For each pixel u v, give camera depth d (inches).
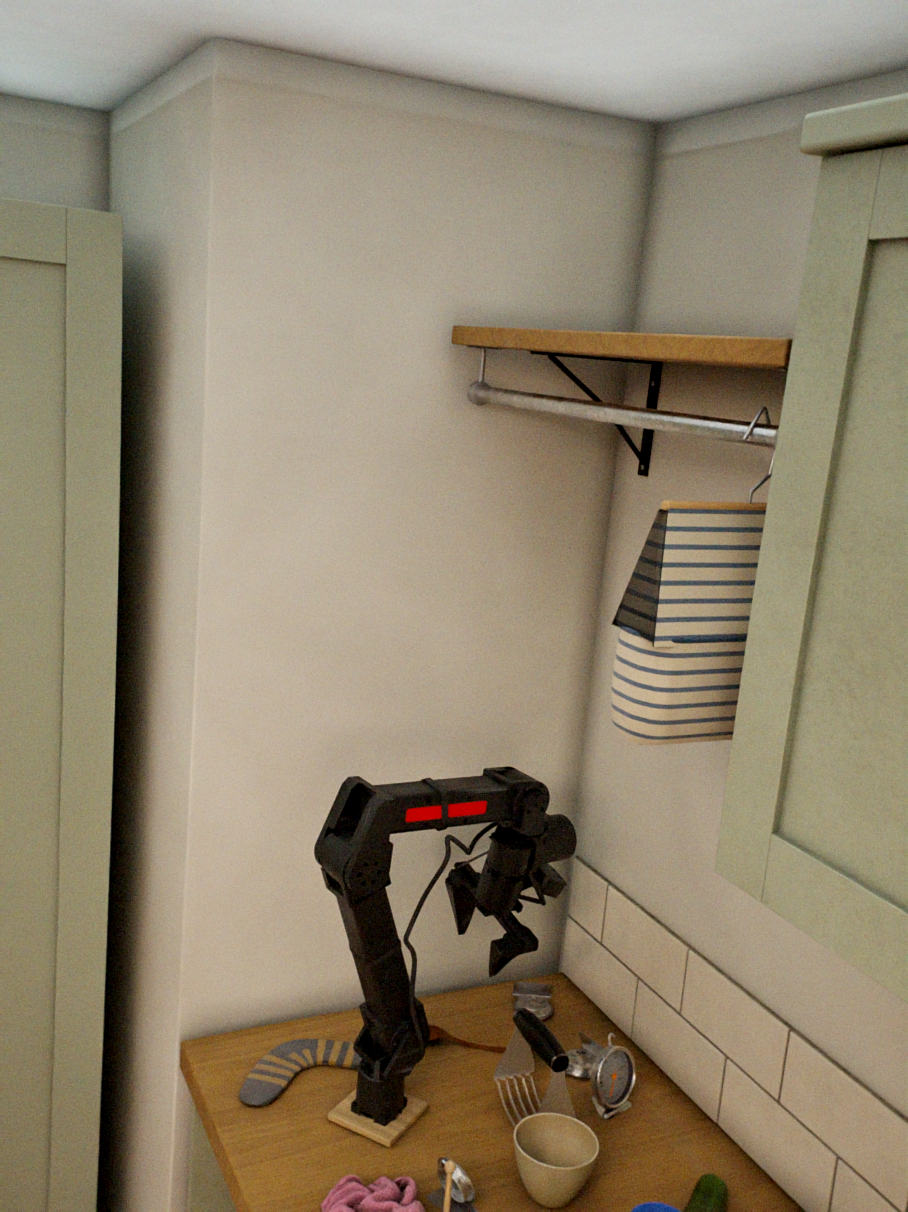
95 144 78.44
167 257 64.74
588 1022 70.92
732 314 60.39
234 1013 67.69
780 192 57.19
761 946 59.51
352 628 65.08
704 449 62.52
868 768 36.81
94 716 67.25
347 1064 64.40
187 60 59.54
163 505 67.44
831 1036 55.41
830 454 37.53
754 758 40.99
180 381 62.98
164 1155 69.60
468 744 70.16
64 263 61.06
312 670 64.65
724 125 60.80
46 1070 71.53
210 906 65.44
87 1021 71.55
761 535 43.92
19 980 69.47
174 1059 67.08
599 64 53.49
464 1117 61.32
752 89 55.86
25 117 76.39
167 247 64.66
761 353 40.87
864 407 36.65
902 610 35.47
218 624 61.73
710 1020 62.74
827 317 37.55
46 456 63.15
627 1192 57.08
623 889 70.26
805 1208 56.85
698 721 43.51
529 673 70.83
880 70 50.92
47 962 69.92
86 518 64.46
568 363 66.92
